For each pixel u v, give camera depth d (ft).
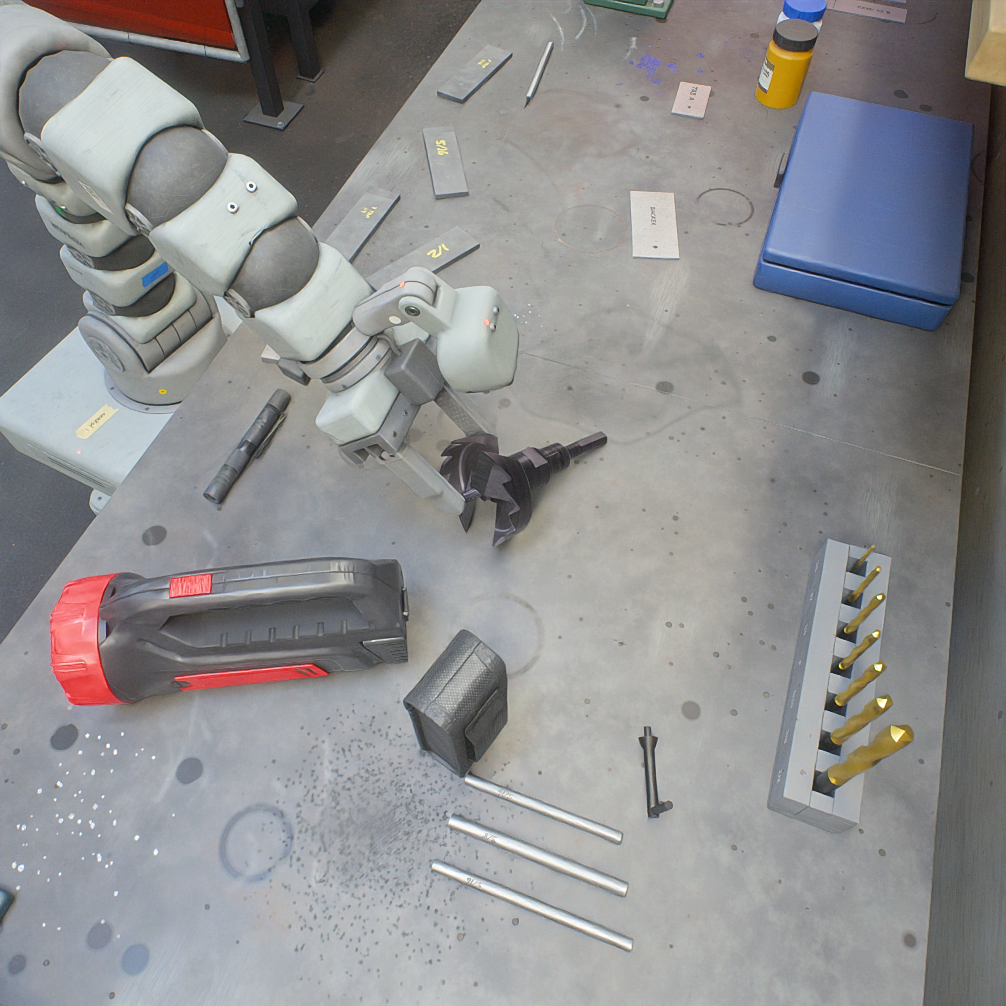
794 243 2.622
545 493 2.298
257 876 1.761
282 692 1.982
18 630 2.064
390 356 1.858
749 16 3.699
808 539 2.224
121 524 2.234
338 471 2.334
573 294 2.728
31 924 1.708
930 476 2.339
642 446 2.389
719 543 2.215
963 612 2.366
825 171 2.824
